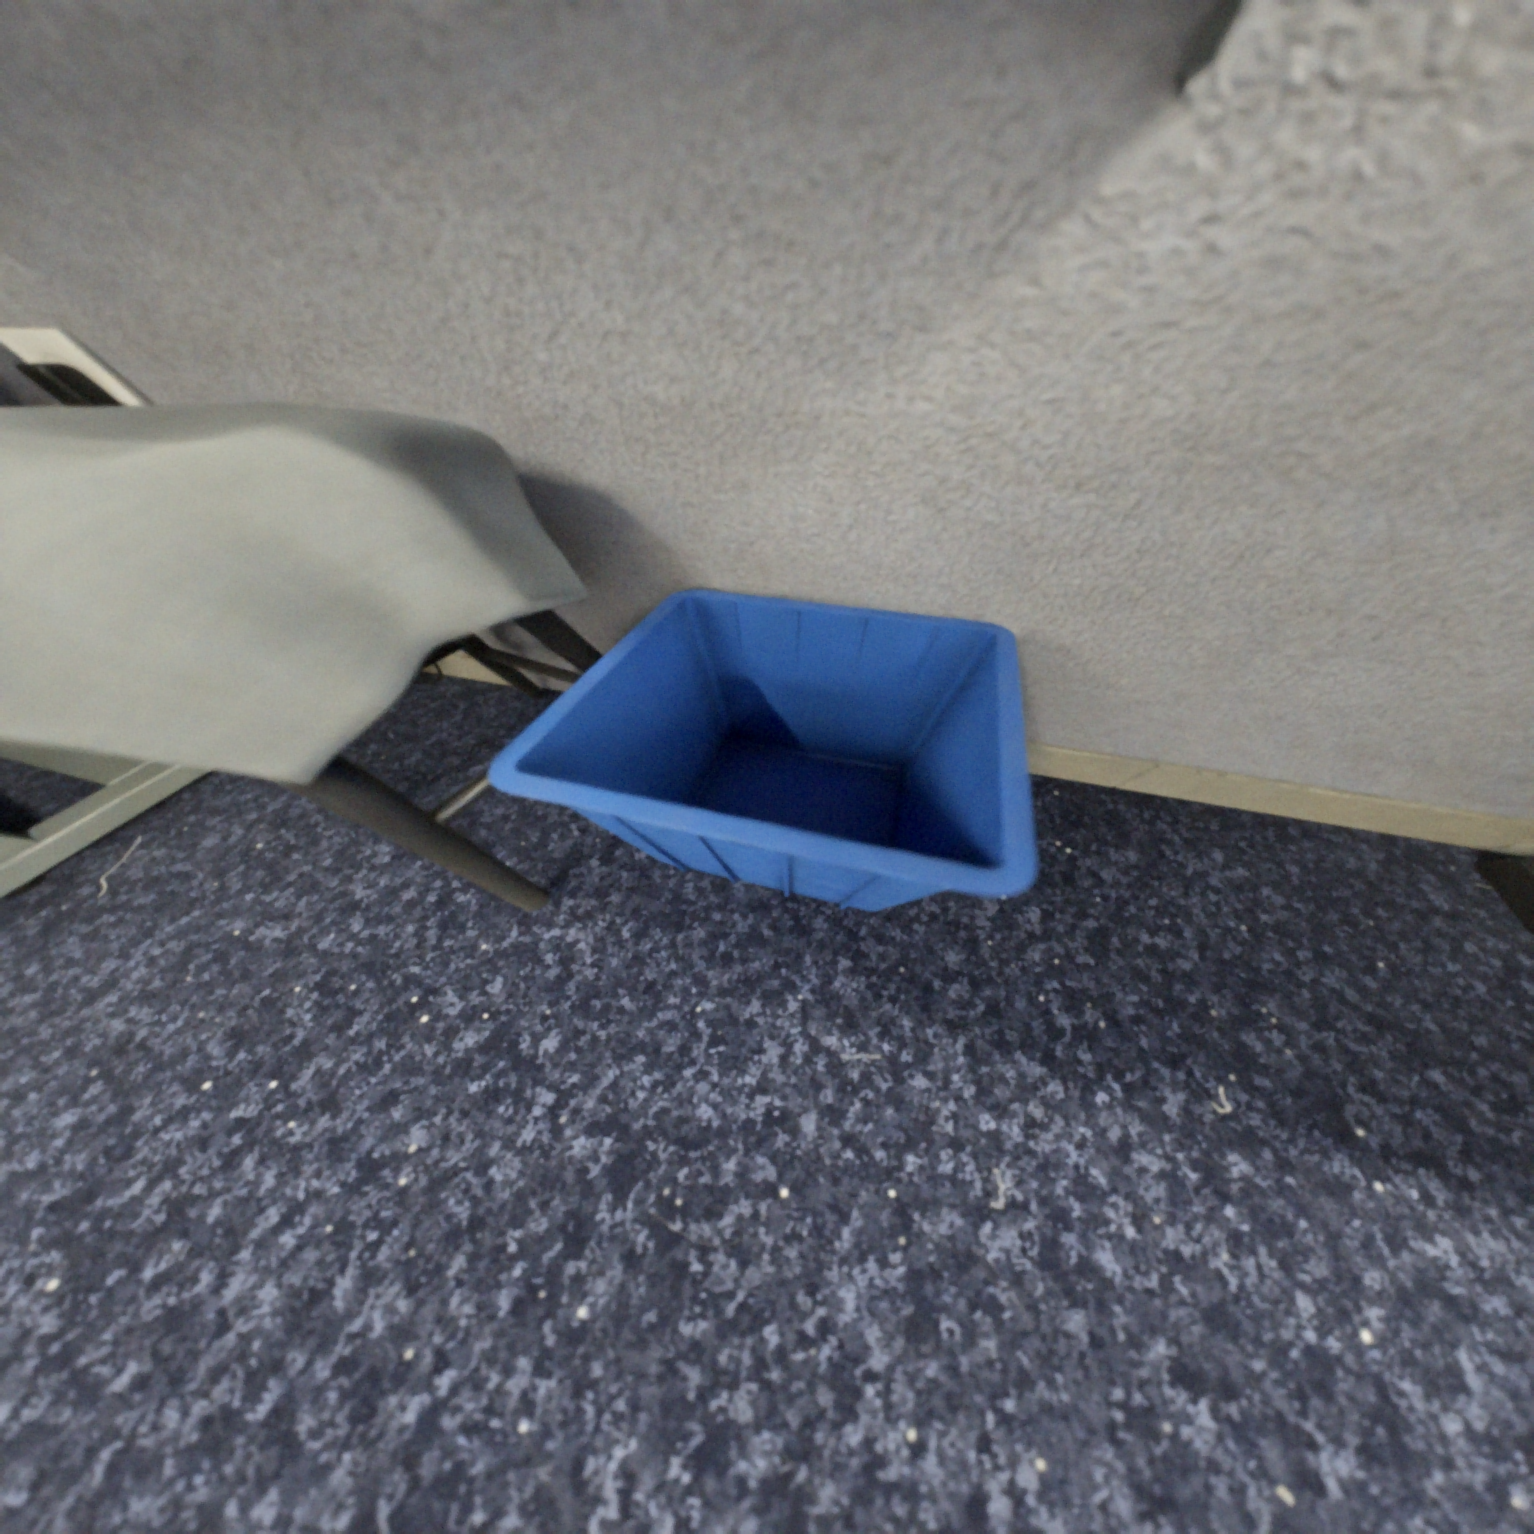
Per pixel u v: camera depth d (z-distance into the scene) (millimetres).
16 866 446
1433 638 290
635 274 218
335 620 185
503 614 219
